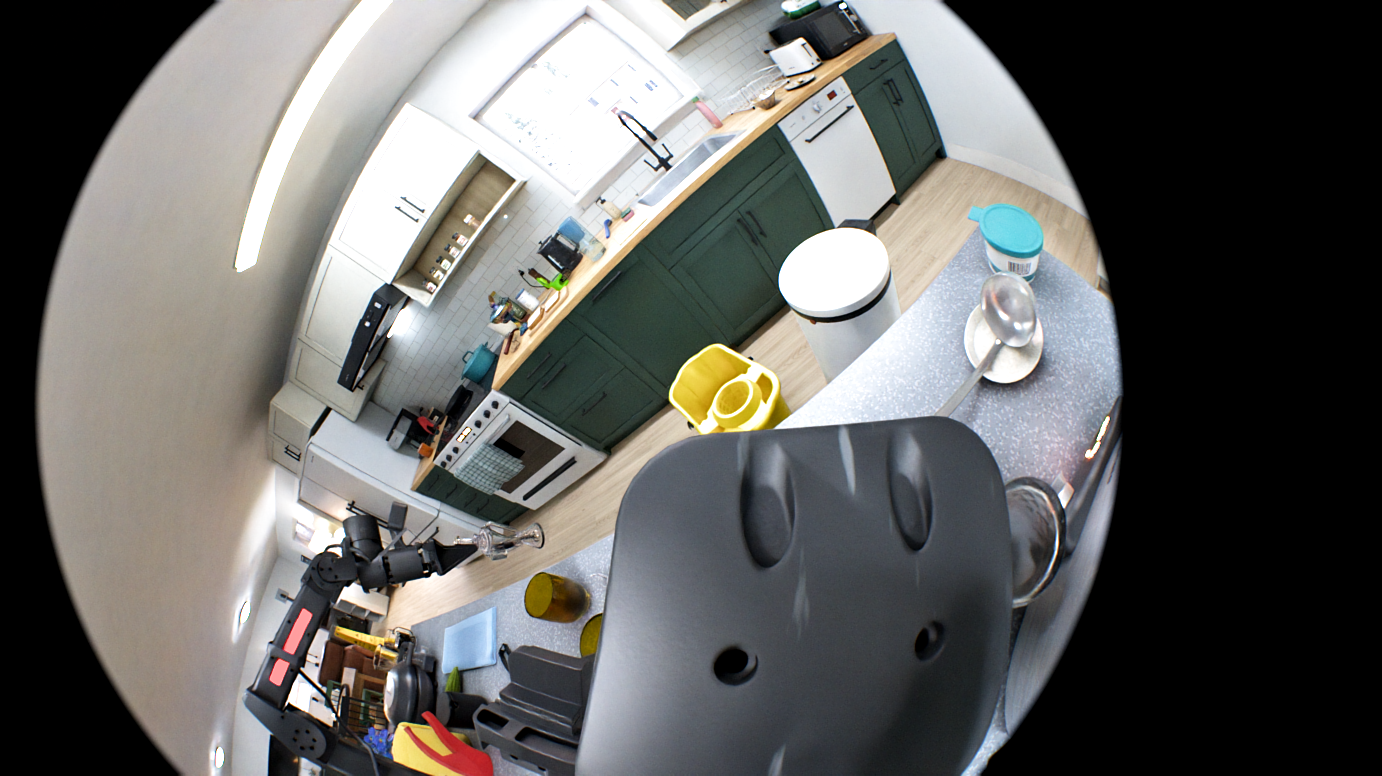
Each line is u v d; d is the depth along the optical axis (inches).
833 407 13.20
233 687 74.86
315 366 73.64
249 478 85.82
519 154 58.71
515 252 73.39
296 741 5.42
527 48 41.78
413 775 8.10
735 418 39.02
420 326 83.23
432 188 51.68
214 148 13.86
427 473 84.13
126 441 16.32
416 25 26.35
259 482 99.72
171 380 27.24
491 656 21.67
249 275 40.72
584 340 63.36
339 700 74.67
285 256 50.75
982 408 6.45
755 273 55.63
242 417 65.13
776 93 38.53
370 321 61.97
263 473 102.10
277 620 154.19
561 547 80.42
